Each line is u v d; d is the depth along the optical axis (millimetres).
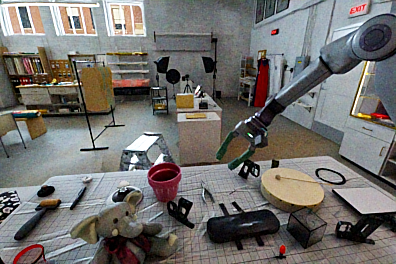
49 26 6098
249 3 6724
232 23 6889
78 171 2500
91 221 437
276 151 3090
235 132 505
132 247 461
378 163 2280
